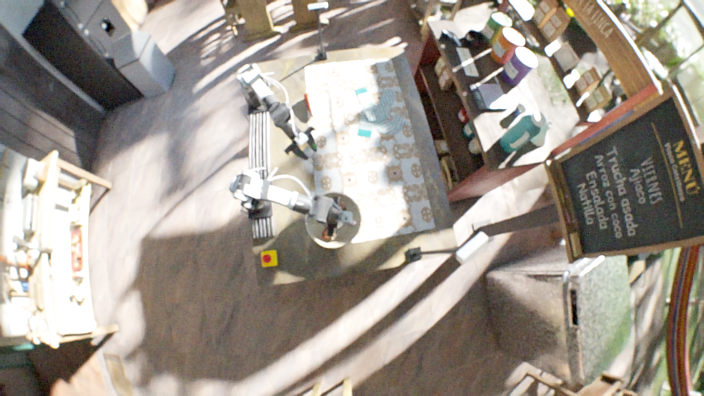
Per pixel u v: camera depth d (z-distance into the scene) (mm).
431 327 1701
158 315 1528
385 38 2381
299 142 861
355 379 1562
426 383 1576
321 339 1632
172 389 1346
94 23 1025
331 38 2337
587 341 806
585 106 787
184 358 1459
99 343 1307
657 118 417
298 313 1670
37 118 880
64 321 754
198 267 1685
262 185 712
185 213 1783
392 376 1584
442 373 1603
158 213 1759
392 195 1197
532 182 2068
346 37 2351
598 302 861
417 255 1122
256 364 1530
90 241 1585
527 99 1208
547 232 1953
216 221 1792
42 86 866
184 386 1379
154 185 1816
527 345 1240
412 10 2437
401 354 1636
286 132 874
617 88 2518
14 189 614
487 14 2712
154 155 1888
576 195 884
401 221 1168
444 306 1748
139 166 1848
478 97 1152
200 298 1621
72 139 1457
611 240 692
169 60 1989
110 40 1328
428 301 1753
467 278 1813
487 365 1627
